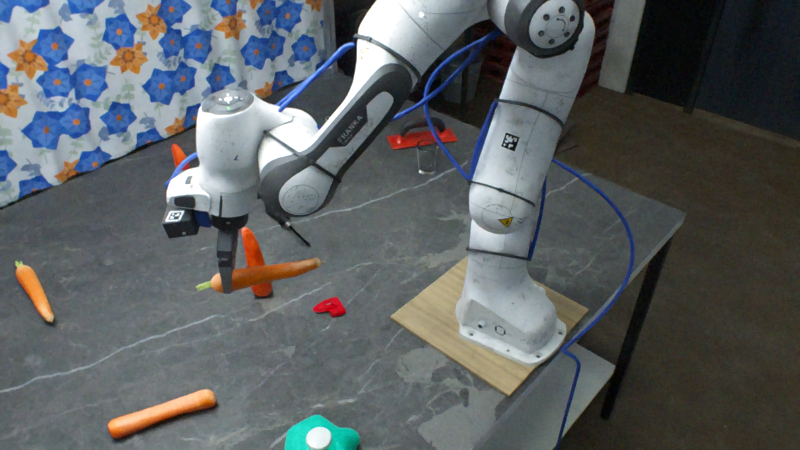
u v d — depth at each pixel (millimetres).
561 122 951
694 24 3518
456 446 1046
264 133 882
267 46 2021
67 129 1646
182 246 1468
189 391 1137
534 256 1435
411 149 1815
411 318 1269
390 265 1412
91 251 1454
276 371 1174
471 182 1006
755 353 2287
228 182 891
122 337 1242
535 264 1412
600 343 2332
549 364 1188
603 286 1354
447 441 1054
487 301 1179
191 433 1067
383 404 1114
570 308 1290
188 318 1283
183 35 1800
